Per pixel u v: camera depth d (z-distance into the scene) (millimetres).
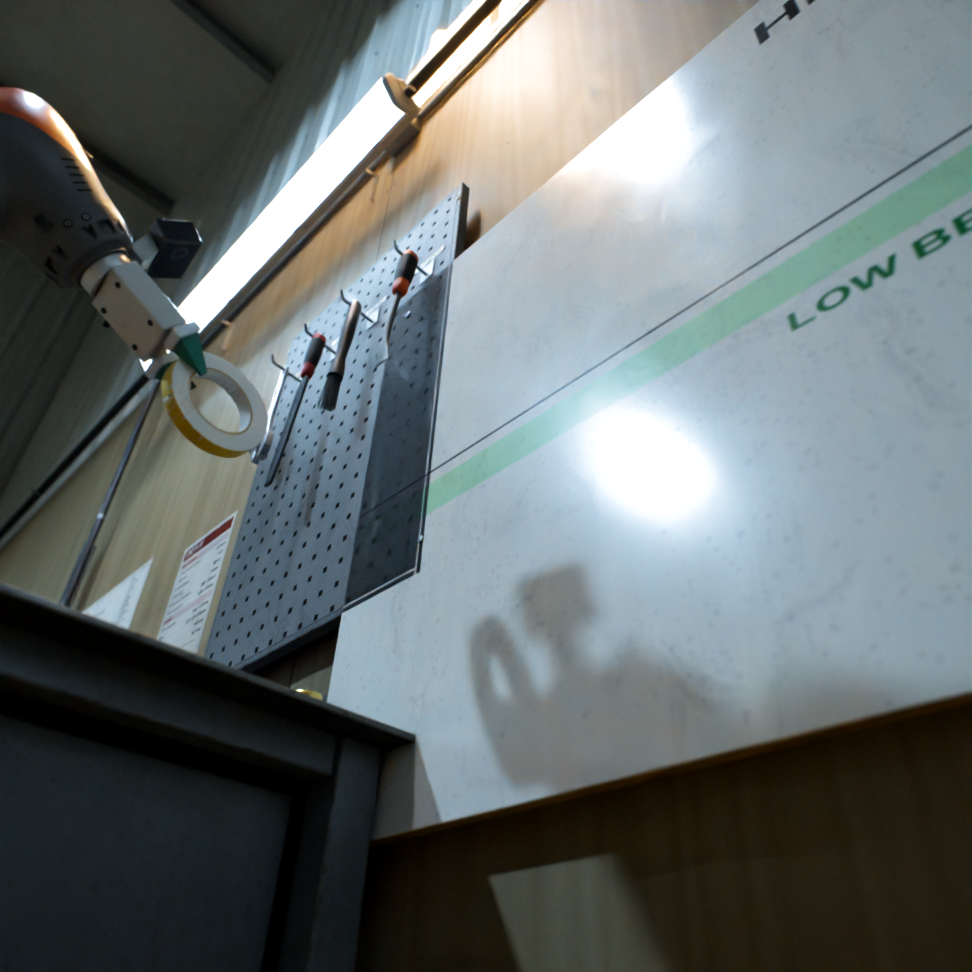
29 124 778
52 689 628
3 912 583
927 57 725
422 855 777
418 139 1933
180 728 687
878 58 774
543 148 1361
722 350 742
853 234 689
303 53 4349
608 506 756
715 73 983
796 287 710
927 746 497
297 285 2122
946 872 459
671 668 616
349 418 1323
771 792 555
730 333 745
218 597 1487
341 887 722
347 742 792
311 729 779
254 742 730
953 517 511
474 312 1165
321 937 689
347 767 780
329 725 775
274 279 2344
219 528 1560
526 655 742
